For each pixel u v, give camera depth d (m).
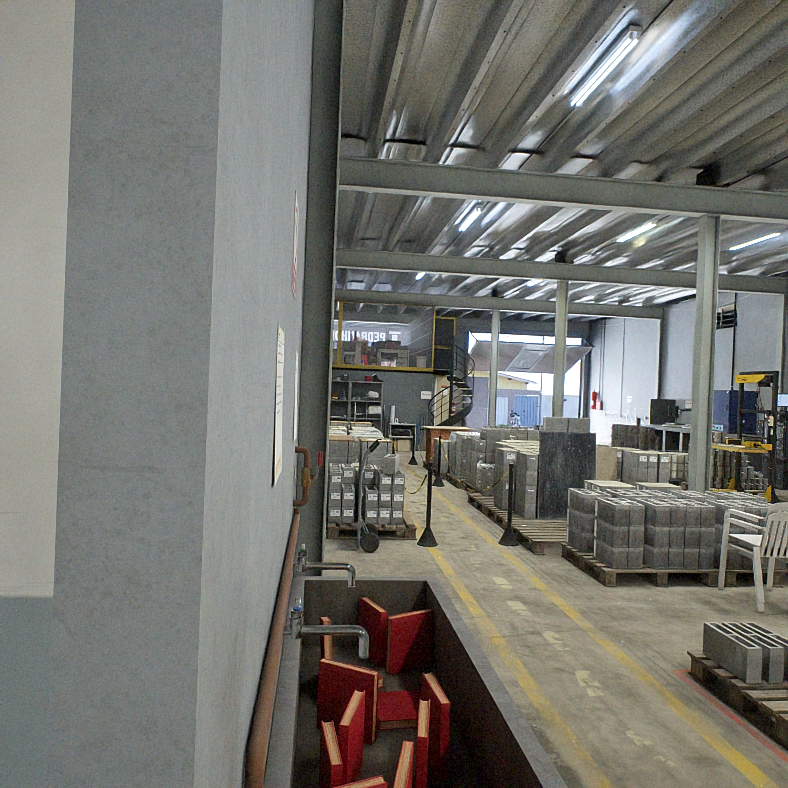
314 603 2.517
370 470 7.492
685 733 3.121
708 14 4.629
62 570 0.436
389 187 7.732
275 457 1.151
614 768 2.801
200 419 0.447
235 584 0.651
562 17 5.016
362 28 5.279
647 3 4.796
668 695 3.517
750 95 6.163
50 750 0.436
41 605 0.435
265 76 0.756
